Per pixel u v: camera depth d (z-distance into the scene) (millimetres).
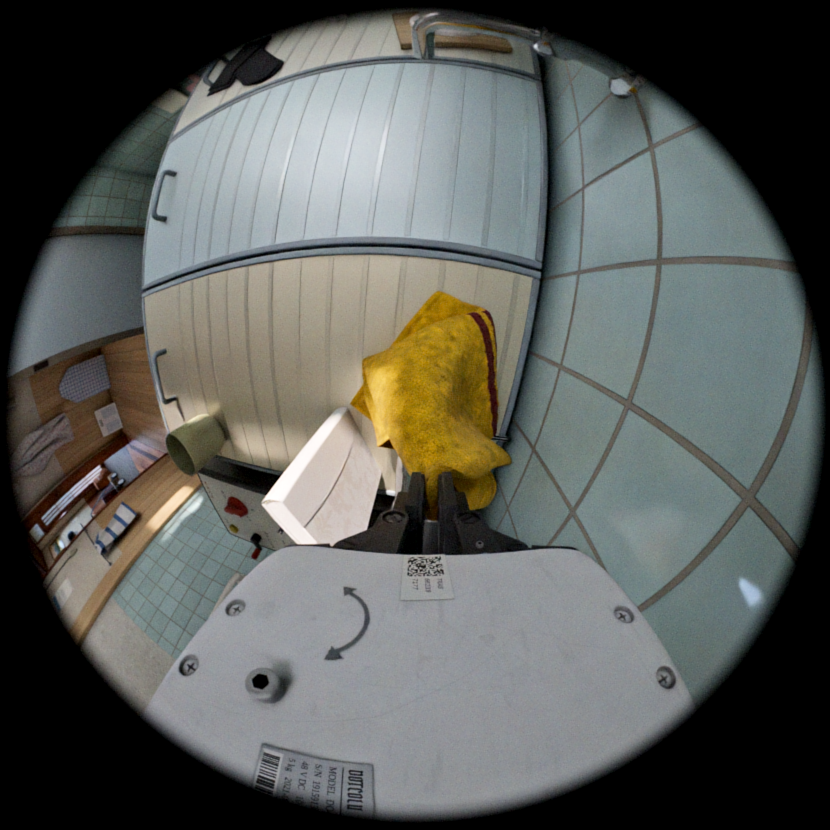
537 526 209
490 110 120
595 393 153
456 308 237
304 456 202
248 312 255
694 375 64
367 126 142
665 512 73
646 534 82
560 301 204
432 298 236
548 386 230
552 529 181
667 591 52
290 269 232
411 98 116
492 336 238
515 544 71
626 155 56
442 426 152
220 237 203
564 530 163
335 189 187
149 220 156
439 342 197
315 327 265
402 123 141
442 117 133
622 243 102
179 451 282
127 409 1139
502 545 72
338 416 283
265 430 335
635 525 92
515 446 302
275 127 125
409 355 189
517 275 226
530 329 250
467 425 210
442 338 201
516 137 139
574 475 168
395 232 214
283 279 238
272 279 236
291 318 260
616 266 115
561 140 119
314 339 272
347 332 267
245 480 384
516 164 160
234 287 239
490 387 263
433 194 191
